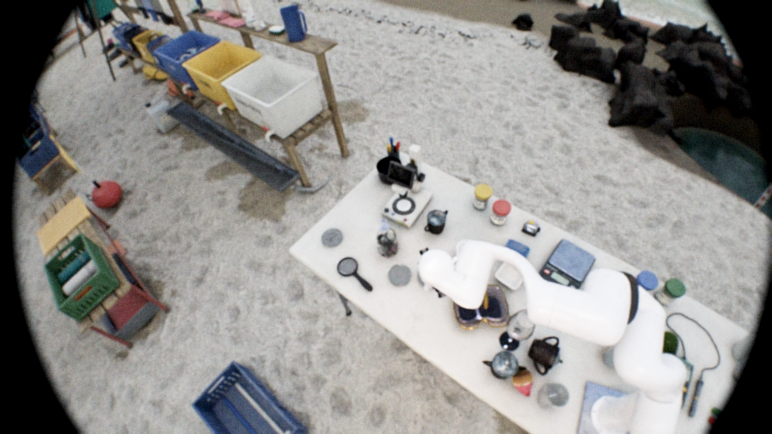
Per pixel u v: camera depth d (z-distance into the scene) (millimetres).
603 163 2519
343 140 2624
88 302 1593
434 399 1658
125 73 4191
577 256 1216
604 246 2093
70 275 1633
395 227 1410
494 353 1081
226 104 2426
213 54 2566
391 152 1622
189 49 2899
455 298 679
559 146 2659
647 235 2111
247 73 2278
